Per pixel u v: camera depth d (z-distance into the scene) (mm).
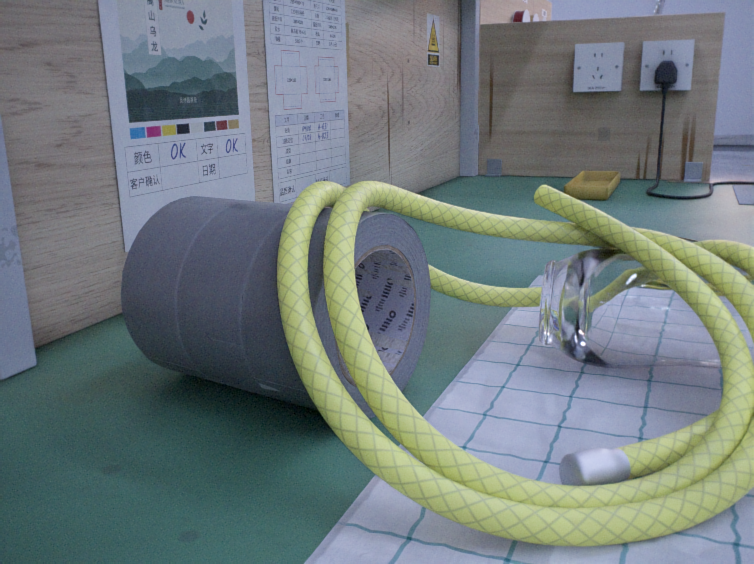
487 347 530
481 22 1544
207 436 405
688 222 991
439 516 323
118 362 519
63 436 409
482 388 458
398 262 434
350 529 316
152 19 637
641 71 1358
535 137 1494
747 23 2468
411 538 308
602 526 294
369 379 319
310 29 898
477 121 1527
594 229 474
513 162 1523
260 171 820
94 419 429
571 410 426
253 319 388
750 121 2534
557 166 1491
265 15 802
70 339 570
